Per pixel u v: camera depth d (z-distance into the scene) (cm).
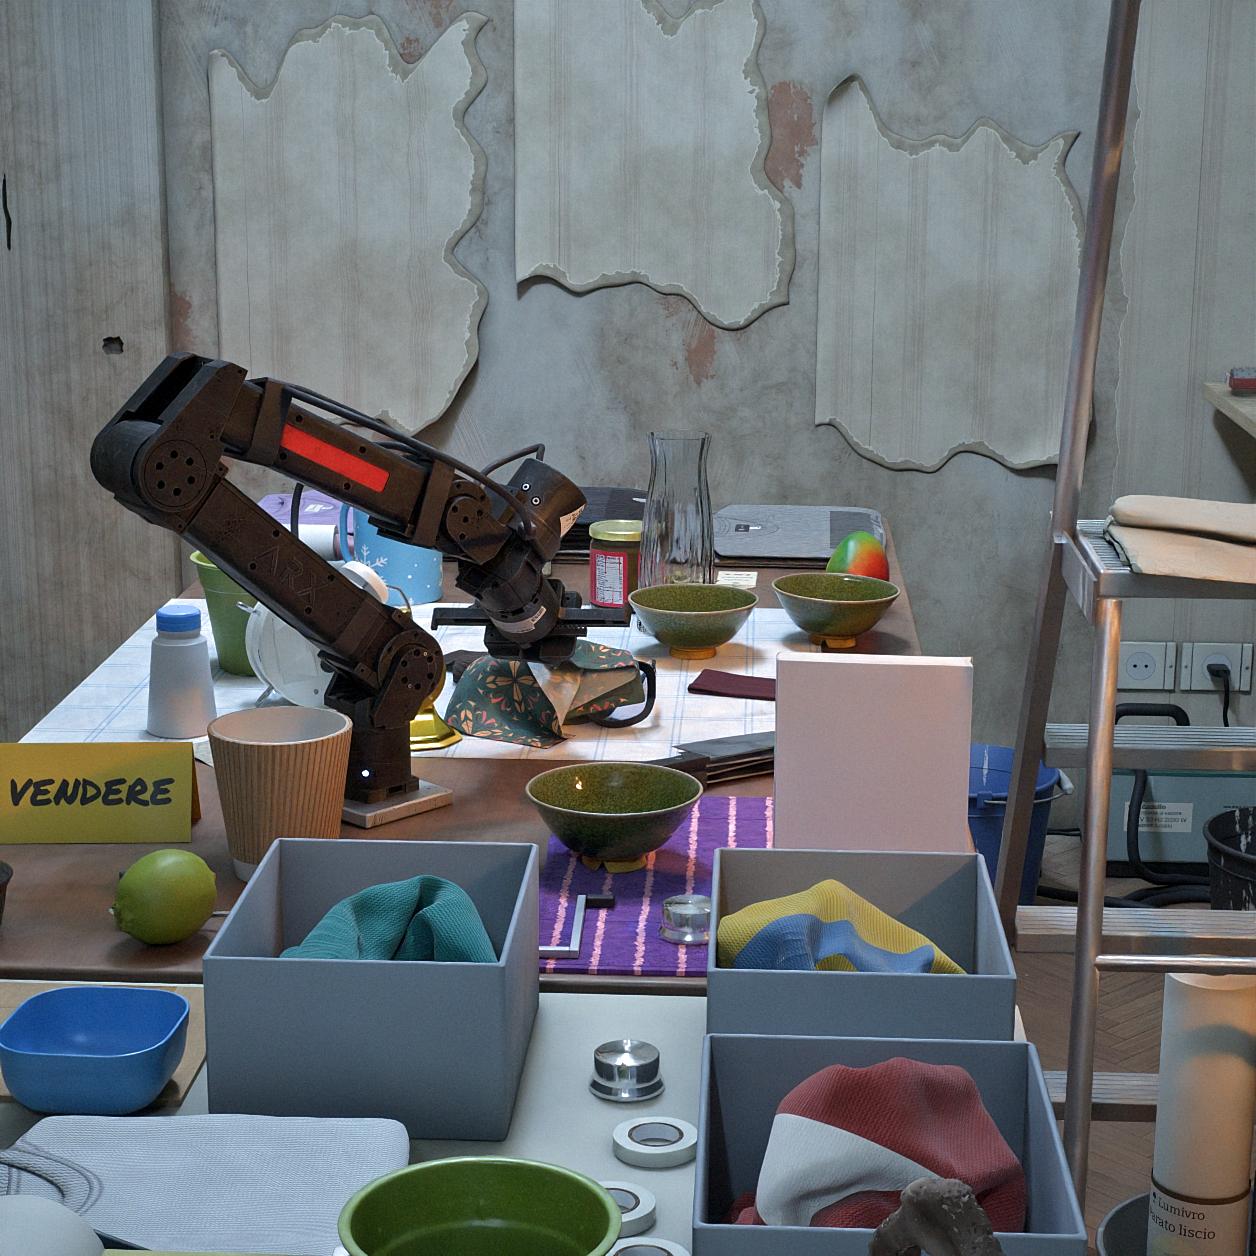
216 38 400.1
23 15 395.7
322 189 404.7
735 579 272.5
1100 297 210.8
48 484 414.1
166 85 402.4
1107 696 204.3
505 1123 132.5
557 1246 104.6
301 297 409.3
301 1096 132.5
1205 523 214.5
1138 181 397.6
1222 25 391.1
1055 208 399.1
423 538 185.8
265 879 146.1
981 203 399.5
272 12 398.7
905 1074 109.3
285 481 417.2
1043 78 394.5
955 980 128.9
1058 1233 107.3
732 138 399.2
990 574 414.4
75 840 181.7
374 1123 125.3
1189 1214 216.9
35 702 423.5
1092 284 210.0
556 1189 104.8
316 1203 118.2
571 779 180.1
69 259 404.7
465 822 187.1
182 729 208.7
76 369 409.1
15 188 402.4
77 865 176.9
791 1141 108.1
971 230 400.6
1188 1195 216.7
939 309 404.0
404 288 408.0
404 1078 131.9
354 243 406.6
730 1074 121.4
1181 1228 217.5
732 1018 130.1
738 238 403.0
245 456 176.4
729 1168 122.6
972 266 402.0
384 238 406.2
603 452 413.0
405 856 150.3
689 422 411.0
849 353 406.5
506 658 203.2
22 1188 120.6
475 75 399.1
